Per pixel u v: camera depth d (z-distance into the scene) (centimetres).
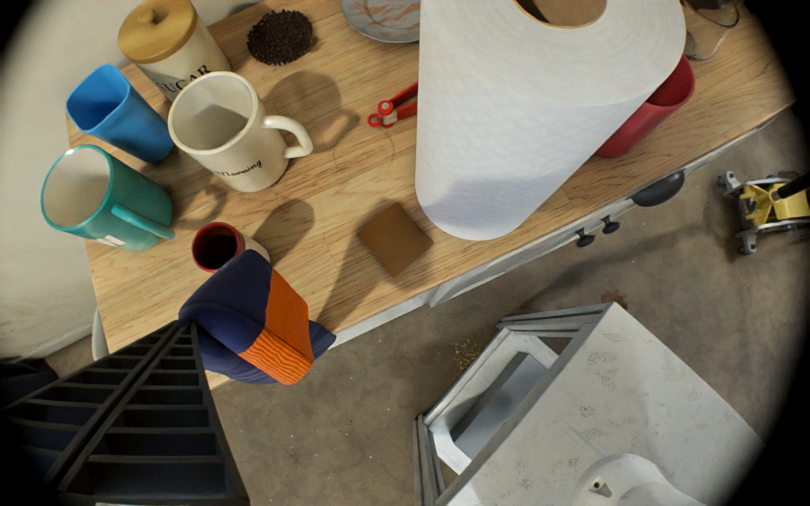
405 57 42.0
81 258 83.3
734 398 109.8
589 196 37.0
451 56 15.3
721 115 38.4
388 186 38.4
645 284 121.1
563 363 52.5
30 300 88.3
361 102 40.9
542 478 48.0
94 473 7.1
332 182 38.8
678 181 46.2
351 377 119.5
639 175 37.2
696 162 51.9
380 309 35.5
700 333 116.0
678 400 49.1
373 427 115.5
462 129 19.0
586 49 14.8
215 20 47.0
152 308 36.7
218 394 120.3
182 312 17.0
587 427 49.2
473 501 47.8
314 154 39.7
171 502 6.4
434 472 70.0
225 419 118.2
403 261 35.9
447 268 36.0
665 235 124.7
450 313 122.7
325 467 113.3
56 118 47.6
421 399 116.8
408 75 41.4
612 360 51.2
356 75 41.8
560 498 47.2
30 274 78.1
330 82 41.7
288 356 20.9
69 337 120.6
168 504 6.3
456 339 120.6
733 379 111.4
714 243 122.9
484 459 49.9
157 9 34.3
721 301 117.9
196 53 35.9
